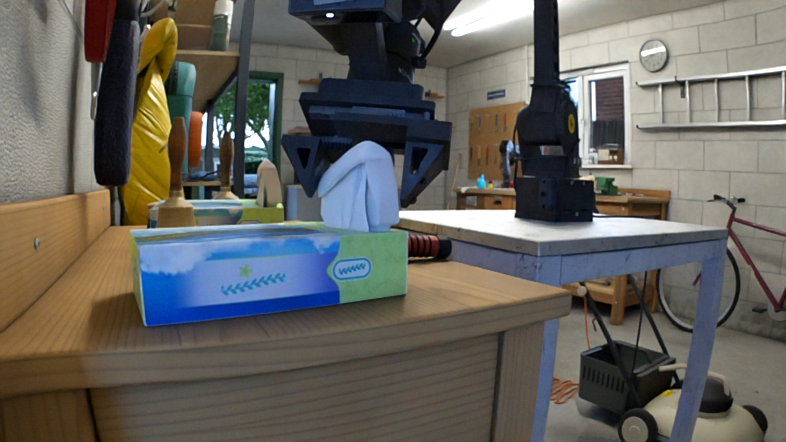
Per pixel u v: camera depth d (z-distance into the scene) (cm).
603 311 342.4
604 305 360.4
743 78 260.2
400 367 30.1
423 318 28.8
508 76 475.2
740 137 267.7
